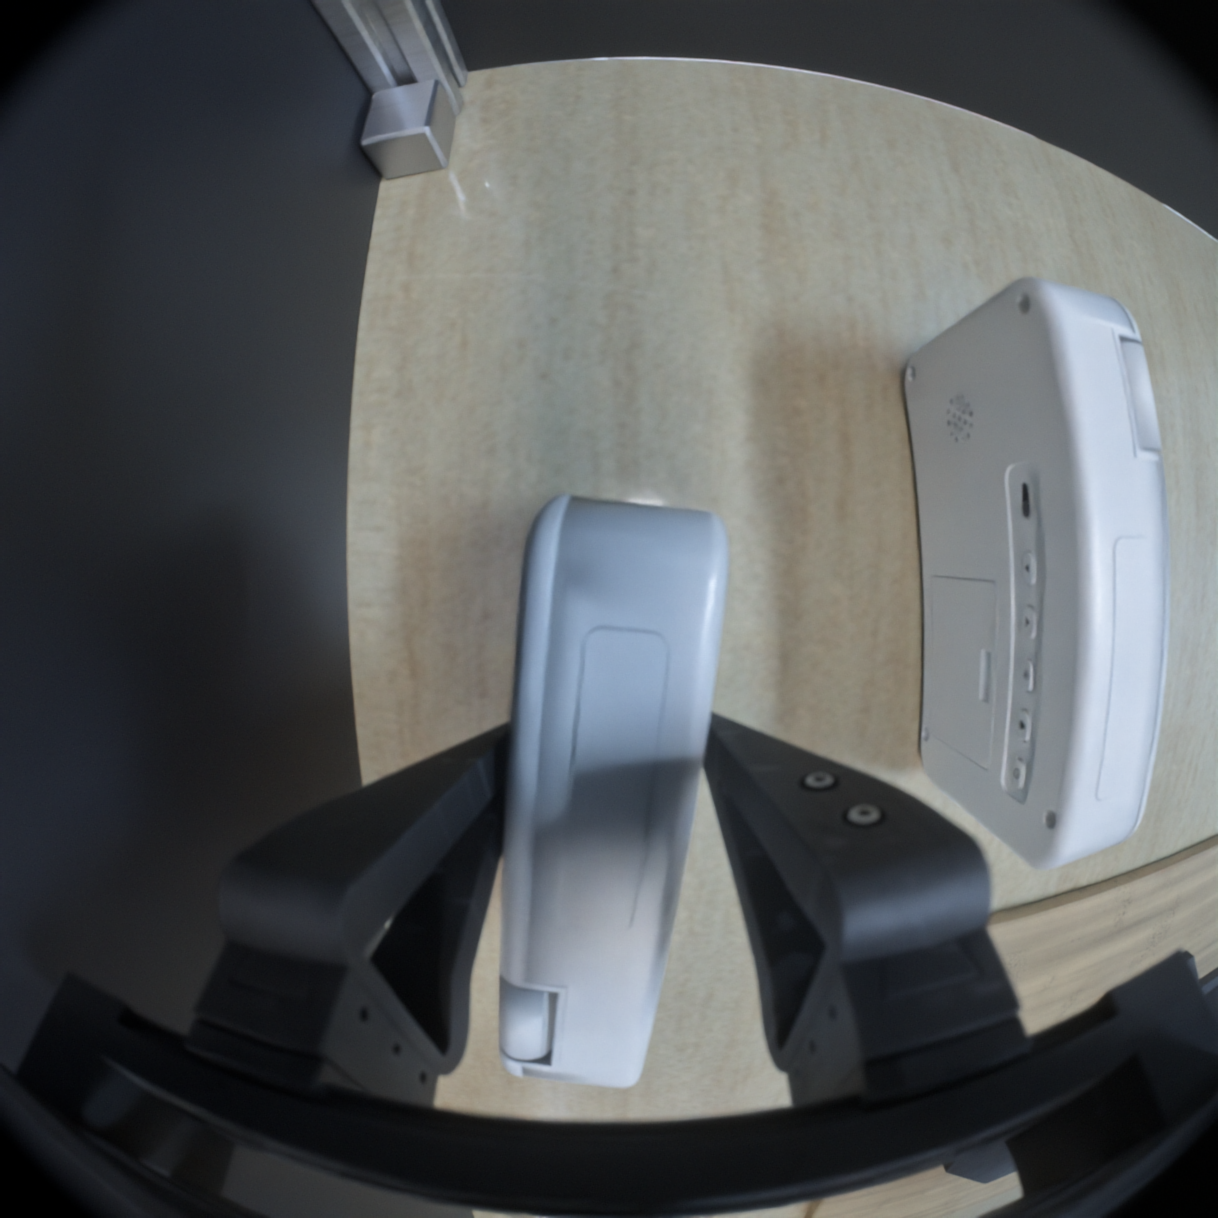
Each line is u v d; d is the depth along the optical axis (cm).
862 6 10.8
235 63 7.3
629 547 9.5
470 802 9.5
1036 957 17.3
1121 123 10.6
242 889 5.5
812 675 17.9
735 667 18.0
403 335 17.5
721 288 16.8
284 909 5.4
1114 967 17.2
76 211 5.2
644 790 9.7
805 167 16.0
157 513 9.3
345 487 17.9
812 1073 5.4
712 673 9.7
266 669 13.6
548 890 10.1
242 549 12.5
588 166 16.5
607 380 17.3
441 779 9.1
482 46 14.6
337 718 17.5
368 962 5.7
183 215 8.1
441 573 18.2
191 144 7.4
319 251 14.1
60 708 6.7
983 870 5.0
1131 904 16.8
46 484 6.3
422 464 17.9
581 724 9.7
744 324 16.9
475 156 16.7
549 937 10.2
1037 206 15.3
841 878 5.3
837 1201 19.6
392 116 14.1
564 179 16.6
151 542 9.2
